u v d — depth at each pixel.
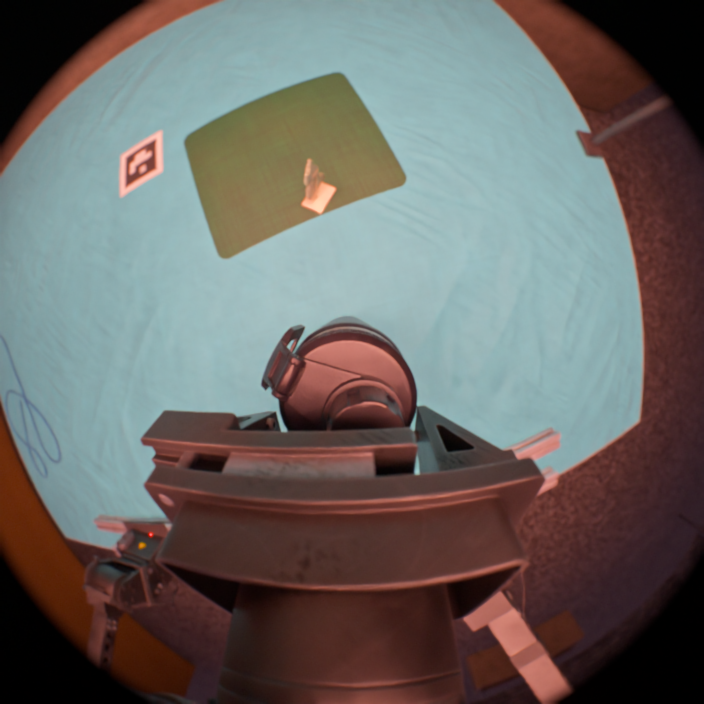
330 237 0.344
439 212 0.341
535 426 0.392
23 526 0.927
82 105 0.261
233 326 0.358
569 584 1.521
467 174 0.332
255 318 0.357
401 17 0.271
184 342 0.359
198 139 0.310
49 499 0.411
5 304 0.326
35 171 0.278
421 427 0.117
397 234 0.345
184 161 0.317
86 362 0.358
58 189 0.299
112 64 0.244
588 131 0.311
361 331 0.128
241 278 0.348
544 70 0.287
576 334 0.371
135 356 0.359
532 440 0.383
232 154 0.318
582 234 0.346
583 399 0.389
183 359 0.362
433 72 0.300
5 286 0.319
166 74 0.277
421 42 0.286
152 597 0.267
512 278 0.356
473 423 0.386
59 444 0.382
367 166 0.328
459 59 0.292
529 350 0.372
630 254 0.351
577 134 0.310
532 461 0.056
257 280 0.350
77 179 0.301
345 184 0.332
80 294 0.339
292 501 0.053
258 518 0.052
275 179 0.327
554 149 0.322
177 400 0.371
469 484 0.054
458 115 0.316
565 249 0.350
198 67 0.281
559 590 1.523
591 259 0.353
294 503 0.053
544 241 0.348
